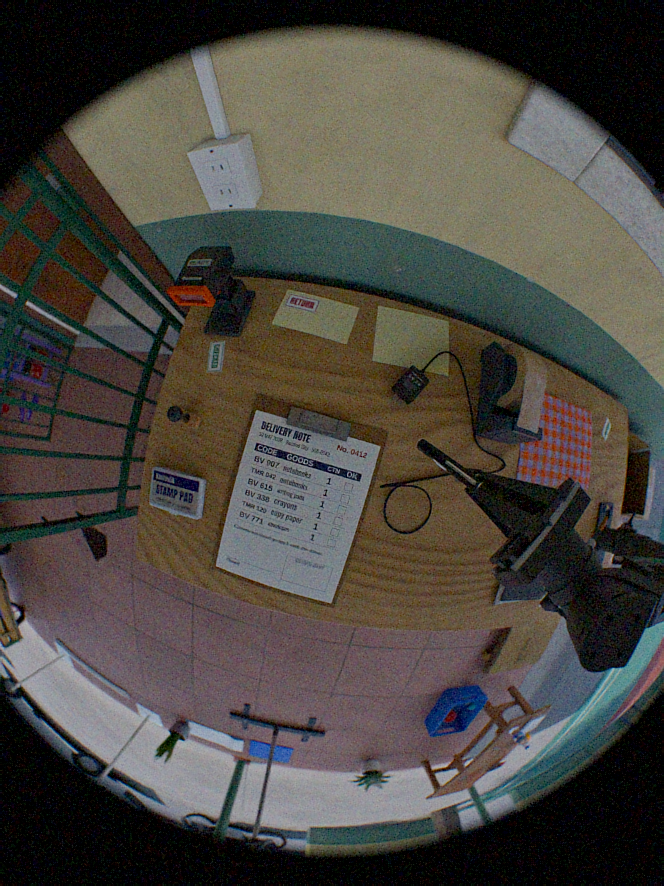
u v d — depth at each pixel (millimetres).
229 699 1067
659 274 112
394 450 456
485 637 1117
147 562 433
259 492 445
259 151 202
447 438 458
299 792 927
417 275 425
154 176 214
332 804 888
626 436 465
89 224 868
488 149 135
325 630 1126
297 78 84
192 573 434
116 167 163
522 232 237
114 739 891
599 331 330
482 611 431
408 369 441
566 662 1071
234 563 434
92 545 1135
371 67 63
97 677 1000
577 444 459
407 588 436
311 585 433
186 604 1124
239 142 164
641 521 1168
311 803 889
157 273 494
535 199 171
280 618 1129
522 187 165
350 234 361
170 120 113
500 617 429
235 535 438
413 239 338
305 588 432
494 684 1078
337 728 1053
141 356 1226
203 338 470
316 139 182
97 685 1007
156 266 464
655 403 390
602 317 293
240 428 456
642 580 81
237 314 459
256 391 462
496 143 121
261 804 352
